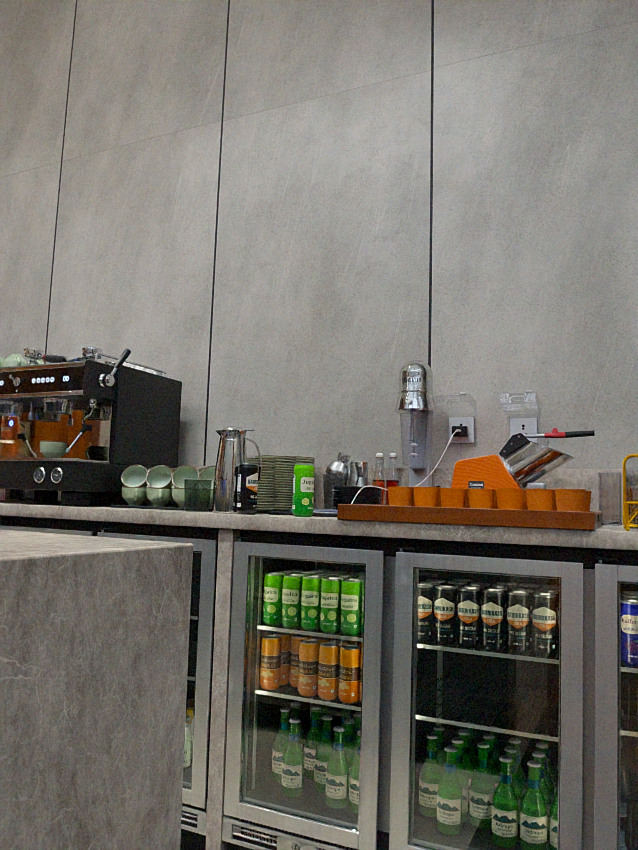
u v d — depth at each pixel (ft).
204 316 9.076
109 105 10.293
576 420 6.932
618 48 7.145
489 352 7.393
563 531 4.931
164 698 2.091
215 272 9.079
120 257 9.839
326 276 8.354
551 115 7.379
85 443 7.960
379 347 7.951
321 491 7.987
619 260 6.919
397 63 8.259
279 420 8.414
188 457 8.936
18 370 7.782
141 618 2.002
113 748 1.880
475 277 7.550
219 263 9.068
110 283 9.866
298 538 6.001
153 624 2.051
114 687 1.890
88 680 1.800
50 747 1.675
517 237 7.397
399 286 7.927
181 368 9.144
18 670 1.593
